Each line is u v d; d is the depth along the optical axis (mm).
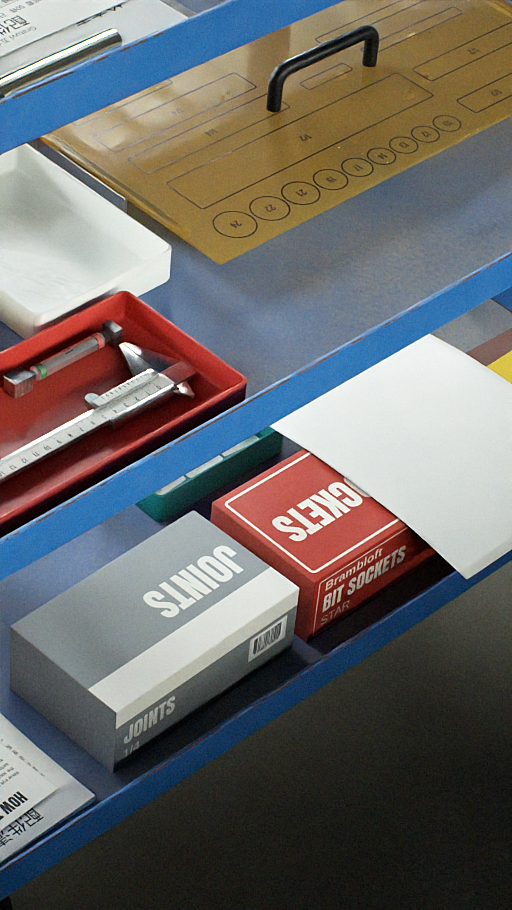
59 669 1862
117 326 1728
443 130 1939
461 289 1782
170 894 2007
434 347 2182
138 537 2073
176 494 2081
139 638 1889
